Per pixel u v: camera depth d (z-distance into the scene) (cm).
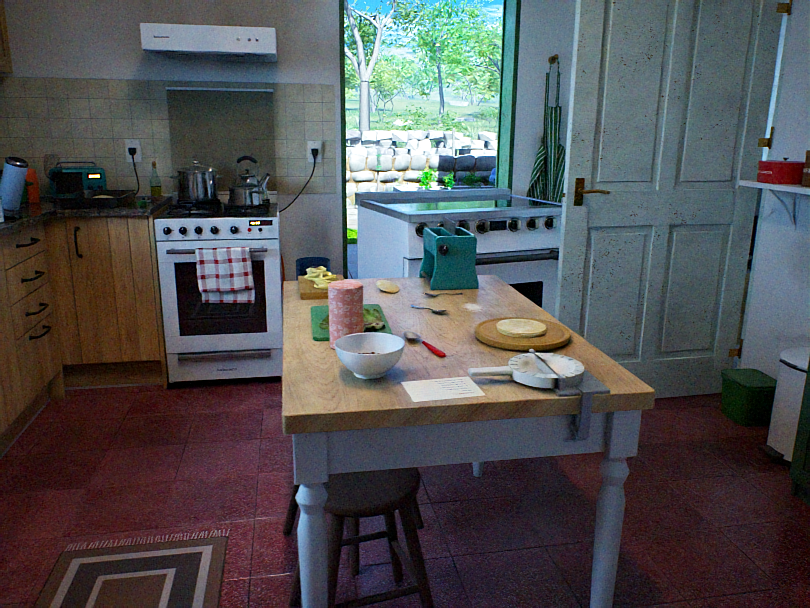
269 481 247.4
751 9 286.4
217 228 311.9
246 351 328.8
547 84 383.4
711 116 294.9
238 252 310.4
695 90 290.1
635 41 278.8
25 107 340.3
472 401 129.3
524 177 398.5
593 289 303.8
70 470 253.6
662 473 256.6
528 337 162.3
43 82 338.9
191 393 326.9
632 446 139.9
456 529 219.5
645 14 276.8
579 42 273.0
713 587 193.2
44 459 261.6
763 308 312.1
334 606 156.5
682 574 198.7
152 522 221.3
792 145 290.6
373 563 202.0
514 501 236.2
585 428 133.7
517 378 137.3
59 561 200.2
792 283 293.5
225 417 300.8
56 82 340.0
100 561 200.4
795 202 289.5
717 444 280.6
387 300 202.8
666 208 300.7
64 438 279.0
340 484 160.6
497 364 149.5
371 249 334.1
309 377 140.5
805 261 285.6
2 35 323.2
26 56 335.3
